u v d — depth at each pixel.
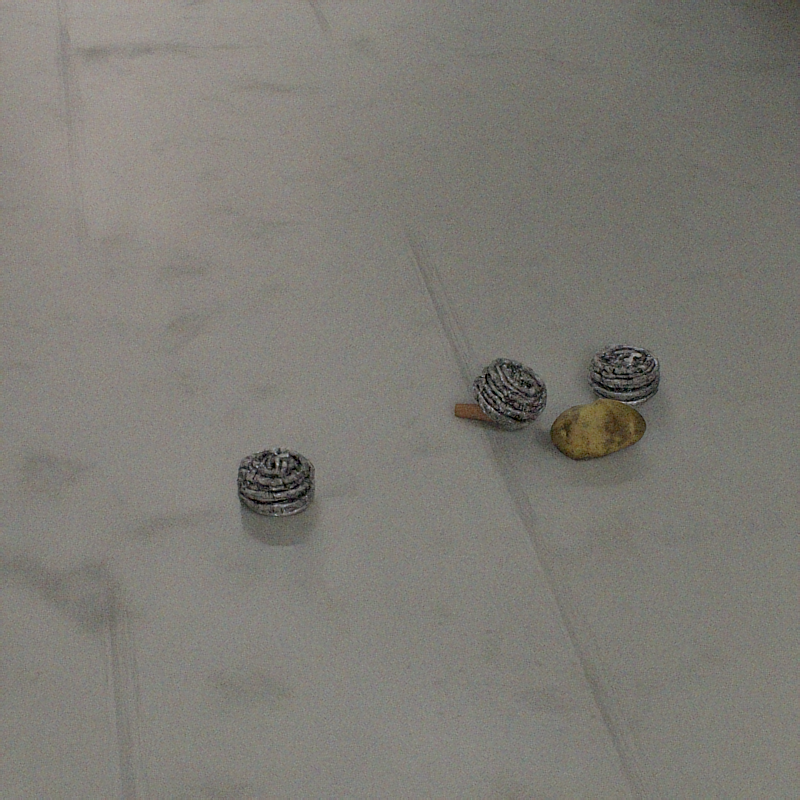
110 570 1.946
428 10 3.341
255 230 2.606
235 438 2.158
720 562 1.959
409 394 2.240
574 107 2.973
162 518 2.024
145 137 2.873
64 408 2.213
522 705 1.768
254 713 1.758
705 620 1.877
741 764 1.701
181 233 2.598
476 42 3.210
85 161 2.798
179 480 2.086
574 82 3.060
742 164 2.792
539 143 2.856
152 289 2.461
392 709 1.763
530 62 3.133
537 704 1.770
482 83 3.056
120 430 2.172
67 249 2.557
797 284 2.475
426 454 2.130
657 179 2.748
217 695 1.780
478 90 3.031
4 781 1.681
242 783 1.679
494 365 2.156
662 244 2.572
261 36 3.233
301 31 3.253
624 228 2.613
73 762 1.702
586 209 2.664
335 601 1.902
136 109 2.964
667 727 1.743
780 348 2.333
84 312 2.409
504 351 2.326
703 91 3.029
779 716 1.756
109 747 1.719
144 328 2.374
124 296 2.445
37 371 2.284
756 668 1.814
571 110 2.963
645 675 1.805
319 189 2.718
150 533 2.001
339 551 1.974
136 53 3.165
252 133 2.886
